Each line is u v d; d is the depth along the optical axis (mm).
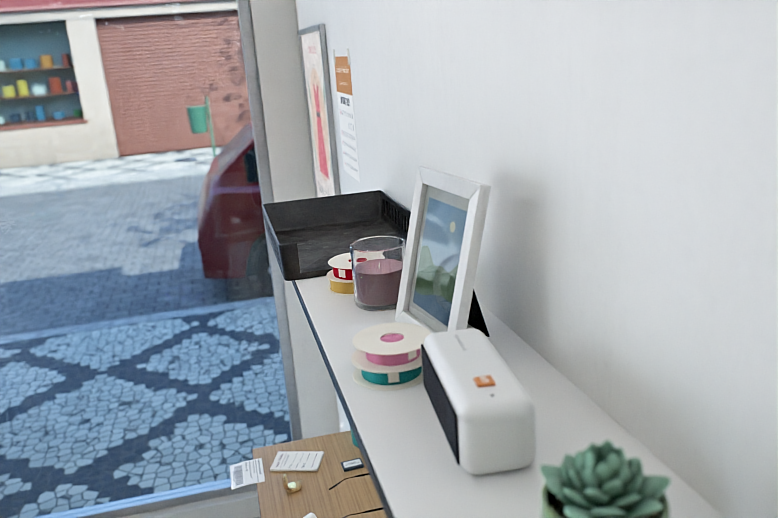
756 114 455
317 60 2088
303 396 2838
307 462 1658
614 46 599
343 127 1872
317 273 1180
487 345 708
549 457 635
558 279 764
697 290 537
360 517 1460
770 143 447
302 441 1760
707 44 489
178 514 2843
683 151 530
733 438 520
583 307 717
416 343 787
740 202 480
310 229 1485
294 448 1731
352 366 845
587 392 735
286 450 1725
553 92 716
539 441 661
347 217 1517
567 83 686
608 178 638
